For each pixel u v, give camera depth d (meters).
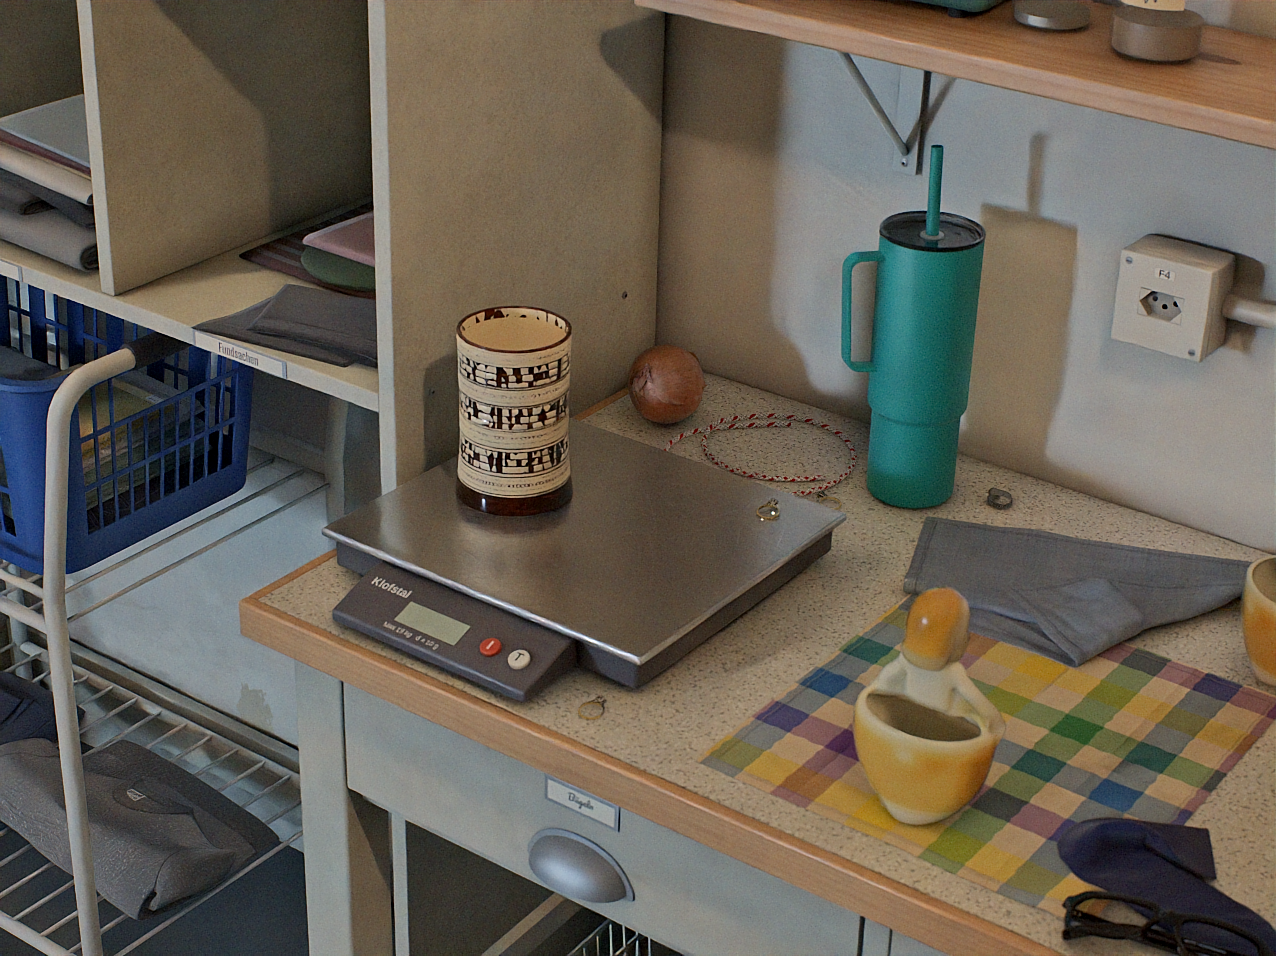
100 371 2.200
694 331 2.290
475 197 2.003
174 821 2.745
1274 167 1.859
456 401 2.068
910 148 2.050
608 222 2.183
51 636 2.320
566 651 1.752
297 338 2.082
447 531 1.887
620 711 1.733
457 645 1.770
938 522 2.015
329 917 2.001
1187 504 2.022
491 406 1.871
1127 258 1.904
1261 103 1.654
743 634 1.838
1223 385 1.957
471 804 1.827
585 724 1.716
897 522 2.016
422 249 1.963
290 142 2.322
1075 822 1.617
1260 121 1.624
